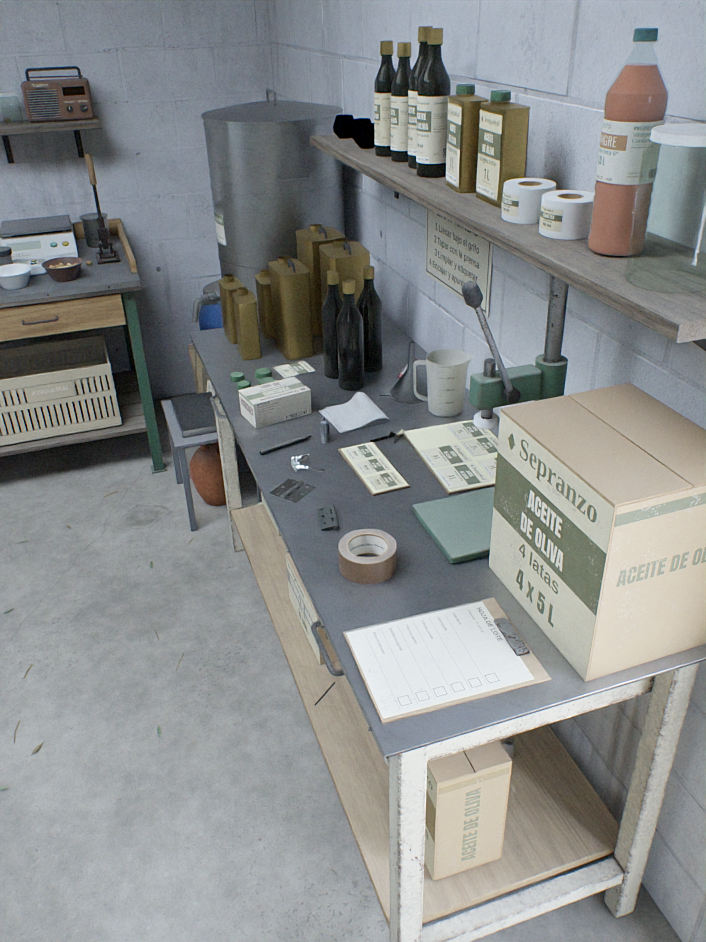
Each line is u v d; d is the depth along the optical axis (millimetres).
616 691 1459
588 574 1202
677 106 1285
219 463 3146
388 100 2001
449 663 1312
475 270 2052
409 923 1506
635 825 1627
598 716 1899
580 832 1765
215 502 3239
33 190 3484
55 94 3207
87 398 3319
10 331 3009
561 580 1282
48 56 3266
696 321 1031
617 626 1235
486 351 2092
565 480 1211
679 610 1271
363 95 2579
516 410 1352
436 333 2382
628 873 1702
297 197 2595
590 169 1530
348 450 1917
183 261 3843
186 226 3769
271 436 2003
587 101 1503
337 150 2186
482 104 1562
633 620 1241
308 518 1689
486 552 1554
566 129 1579
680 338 1037
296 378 2129
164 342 4006
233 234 2692
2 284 2983
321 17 2816
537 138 1681
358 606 1445
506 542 1442
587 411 1343
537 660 1313
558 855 1720
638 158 1190
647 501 1121
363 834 1774
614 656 1269
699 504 1163
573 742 2045
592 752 1965
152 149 3564
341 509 1715
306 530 1651
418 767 1285
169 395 4149
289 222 2628
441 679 1282
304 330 2381
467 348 2199
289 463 1887
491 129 1545
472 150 1651
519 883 1672
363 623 1406
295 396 2055
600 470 1180
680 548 1196
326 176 2629
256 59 3525
